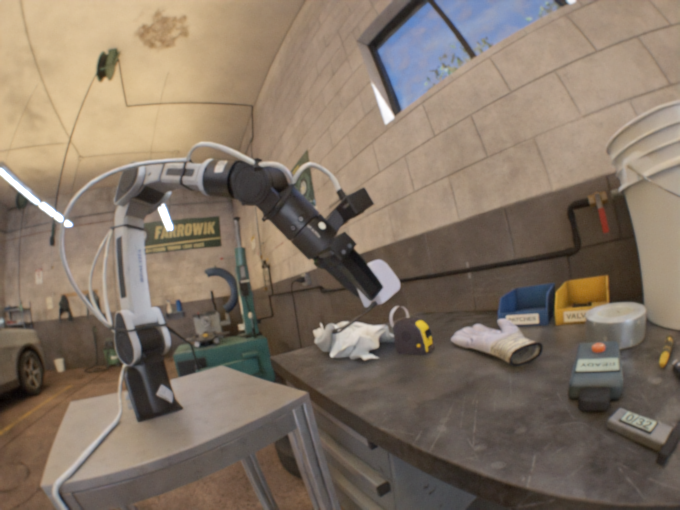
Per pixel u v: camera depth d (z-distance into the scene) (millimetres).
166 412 297
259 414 311
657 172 147
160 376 318
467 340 484
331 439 502
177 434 240
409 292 1215
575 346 303
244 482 993
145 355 300
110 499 106
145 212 363
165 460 183
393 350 613
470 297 920
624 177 238
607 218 439
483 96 708
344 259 325
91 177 3479
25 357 1353
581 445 115
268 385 431
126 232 319
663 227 161
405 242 1201
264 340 2620
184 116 3218
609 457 80
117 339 285
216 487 917
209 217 5580
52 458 89
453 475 175
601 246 468
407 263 1206
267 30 2091
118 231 317
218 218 5703
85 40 893
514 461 145
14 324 2014
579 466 95
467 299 933
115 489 118
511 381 293
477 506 487
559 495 82
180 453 202
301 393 379
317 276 2073
